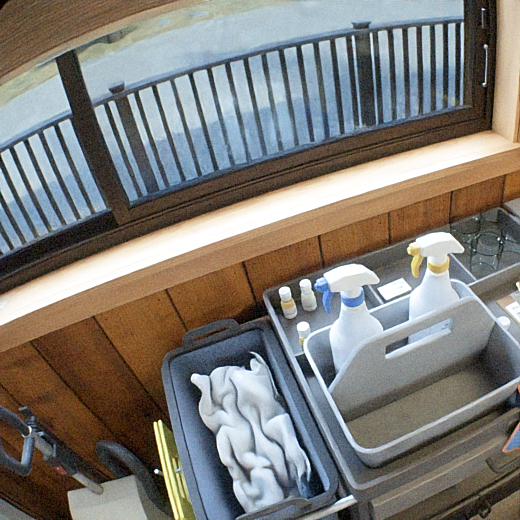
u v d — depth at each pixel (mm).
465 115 1063
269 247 946
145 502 987
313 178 1000
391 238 1092
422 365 741
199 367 967
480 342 777
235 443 794
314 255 1028
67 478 1206
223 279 967
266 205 940
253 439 846
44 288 827
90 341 920
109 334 930
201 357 955
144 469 921
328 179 989
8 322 766
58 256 858
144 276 849
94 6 545
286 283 970
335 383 676
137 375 1043
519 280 973
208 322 1028
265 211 924
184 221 934
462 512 1052
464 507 1019
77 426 1072
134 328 950
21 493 1174
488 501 1116
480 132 1098
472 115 1071
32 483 1159
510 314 902
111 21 573
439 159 1010
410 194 1007
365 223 1026
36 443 758
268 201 950
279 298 985
